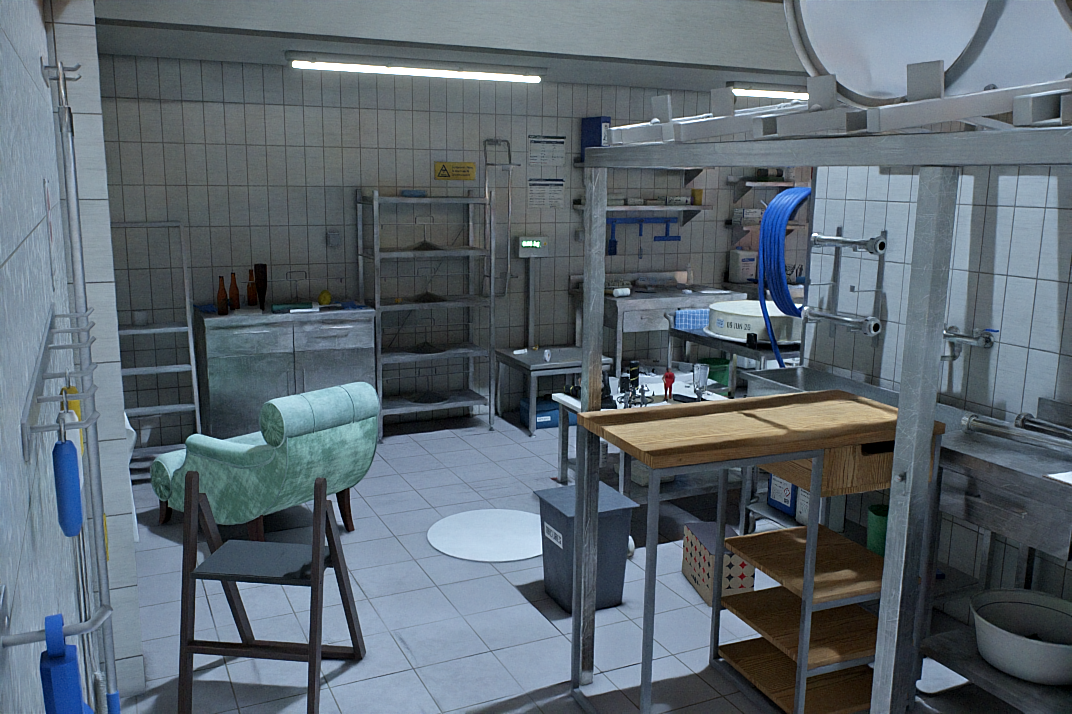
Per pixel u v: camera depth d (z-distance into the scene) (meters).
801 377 4.332
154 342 5.676
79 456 1.115
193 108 5.534
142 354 5.658
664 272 7.176
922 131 3.294
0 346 0.790
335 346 5.615
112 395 2.882
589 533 3.075
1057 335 3.215
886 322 3.909
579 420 2.925
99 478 2.347
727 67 5.439
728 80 6.262
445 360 6.537
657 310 6.455
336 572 3.045
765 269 4.417
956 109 1.909
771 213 4.359
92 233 2.776
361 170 6.037
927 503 2.918
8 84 1.108
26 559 0.870
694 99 7.040
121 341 5.593
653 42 5.147
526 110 6.462
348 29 4.422
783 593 3.325
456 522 4.618
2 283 0.850
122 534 2.970
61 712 0.620
